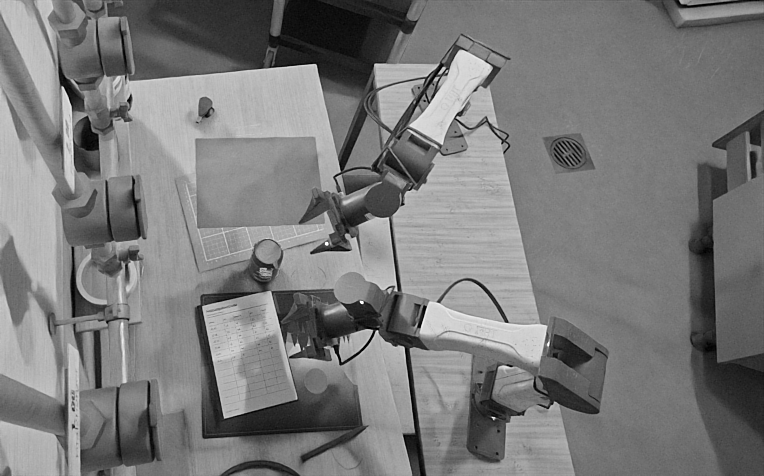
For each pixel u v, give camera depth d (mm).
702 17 2765
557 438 1278
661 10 2848
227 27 2683
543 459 1260
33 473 755
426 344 1035
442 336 1005
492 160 1541
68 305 1050
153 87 1508
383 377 1250
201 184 1402
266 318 1274
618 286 2285
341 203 1139
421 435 1264
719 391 2150
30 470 744
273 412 1209
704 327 2240
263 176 1419
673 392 2139
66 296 1041
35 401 395
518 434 1277
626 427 2083
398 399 1834
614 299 2264
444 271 1412
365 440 1200
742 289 2023
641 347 2197
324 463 1179
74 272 1106
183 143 1447
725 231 2175
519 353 933
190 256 1333
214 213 1374
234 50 2634
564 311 2234
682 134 2576
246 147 1451
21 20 944
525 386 1052
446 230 1455
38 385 816
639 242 2363
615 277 2299
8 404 348
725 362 2016
